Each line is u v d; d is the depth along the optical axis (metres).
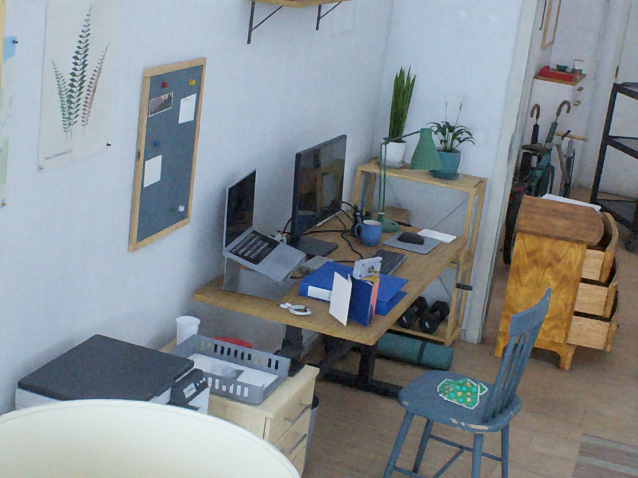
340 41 4.991
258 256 4.011
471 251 5.736
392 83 5.725
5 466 1.117
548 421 5.085
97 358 3.121
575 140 9.065
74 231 3.170
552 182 7.924
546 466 4.664
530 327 3.845
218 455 1.156
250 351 3.743
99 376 3.014
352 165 5.573
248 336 4.700
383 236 4.888
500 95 5.553
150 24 3.323
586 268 5.555
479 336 5.891
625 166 9.425
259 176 4.424
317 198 4.481
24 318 3.018
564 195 7.982
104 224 3.326
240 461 1.141
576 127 9.038
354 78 5.299
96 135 3.166
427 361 5.466
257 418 3.482
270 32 4.208
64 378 2.975
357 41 5.220
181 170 3.718
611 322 5.577
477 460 3.954
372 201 5.882
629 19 9.140
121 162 3.342
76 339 3.315
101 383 2.975
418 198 5.819
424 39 5.617
